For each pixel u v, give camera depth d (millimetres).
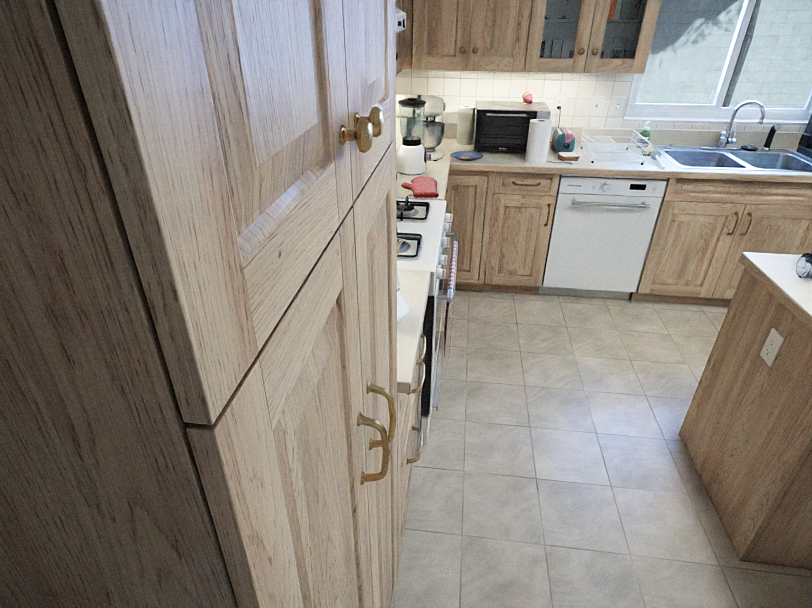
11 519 358
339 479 645
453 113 3419
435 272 1785
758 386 1773
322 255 492
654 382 2673
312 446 505
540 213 3092
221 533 340
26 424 303
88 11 183
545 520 1952
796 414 1573
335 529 642
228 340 299
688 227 3026
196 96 247
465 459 2209
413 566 1788
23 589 409
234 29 285
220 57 278
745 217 2956
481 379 2682
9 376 283
